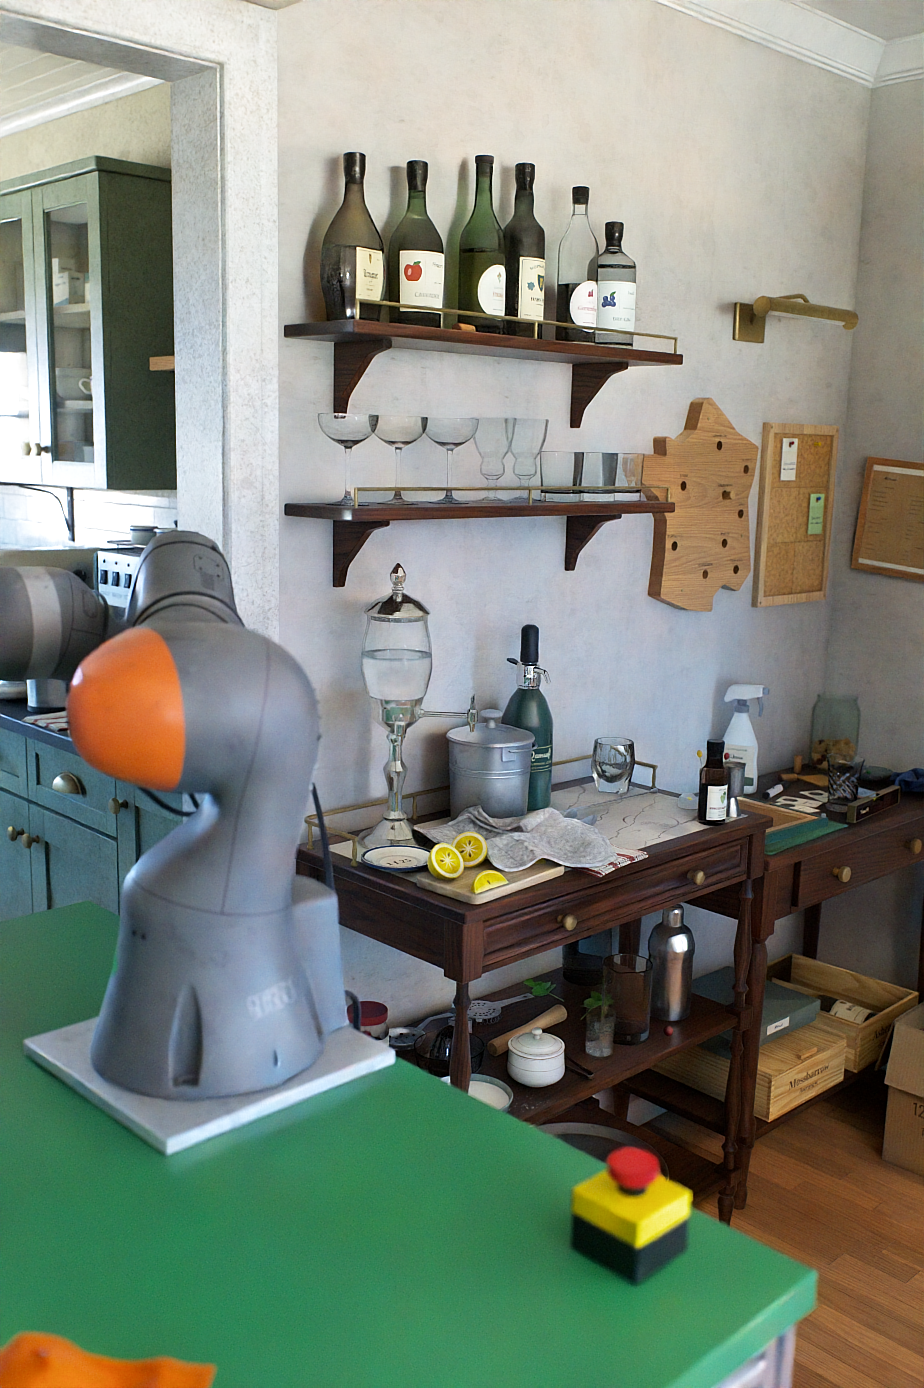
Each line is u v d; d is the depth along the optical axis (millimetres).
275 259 2003
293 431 2100
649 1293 1018
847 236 3113
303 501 2134
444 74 2202
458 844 2065
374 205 2143
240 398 2006
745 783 2991
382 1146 1223
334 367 2132
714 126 2712
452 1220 1108
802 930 3461
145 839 2612
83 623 1565
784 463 3042
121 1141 1221
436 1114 1284
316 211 2067
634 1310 998
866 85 3065
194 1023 1282
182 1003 1278
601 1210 1043
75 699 1249
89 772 2731
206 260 1983
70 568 3125
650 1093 2827
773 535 3067
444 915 1939
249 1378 916
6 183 3294
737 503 2910
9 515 4186
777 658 3180
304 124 2028
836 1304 2408
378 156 2134
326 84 2044
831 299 3107
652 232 2628
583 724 2711
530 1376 924
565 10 2372
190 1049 1288
